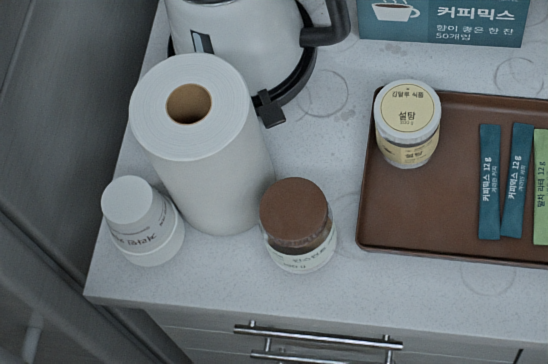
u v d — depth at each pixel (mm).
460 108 1185
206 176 957
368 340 1162
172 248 1089
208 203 1018
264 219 1013
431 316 1069
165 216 1051
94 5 1180
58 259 1153
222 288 1086
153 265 1097
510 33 1198
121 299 1083
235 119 936
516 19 1168
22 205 1027
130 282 1090
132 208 1012
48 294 1117
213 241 1112
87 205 1215
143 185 1024
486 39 1215
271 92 1173
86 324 1248
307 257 1041
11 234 1010
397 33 1217
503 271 1093
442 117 1180
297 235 1004
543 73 1211
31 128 1032
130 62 1328
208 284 1088
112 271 1096
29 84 1018
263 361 1536
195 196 1001
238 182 1003
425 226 1115
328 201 1134
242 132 940
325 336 1165
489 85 1204
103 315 1318
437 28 1200
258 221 1116
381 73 1213
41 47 1040
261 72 1131
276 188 1029
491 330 1062
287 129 1178
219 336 1407
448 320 1067
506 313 1070
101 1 1201
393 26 1203
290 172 1151
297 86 1183
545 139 1159
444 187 1137
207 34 1056
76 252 1192
